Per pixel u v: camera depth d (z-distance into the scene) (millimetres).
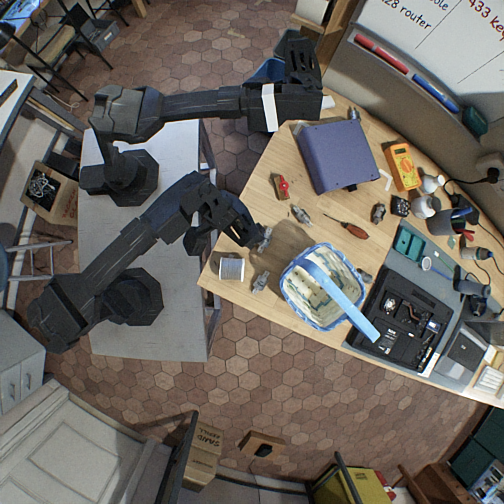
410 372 589
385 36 283
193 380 1400
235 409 1420
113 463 1105
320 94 246
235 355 1394
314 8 310
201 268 719
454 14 158
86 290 275
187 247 414
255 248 556
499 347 586
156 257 684
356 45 296
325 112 538
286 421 1437
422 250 553
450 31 189
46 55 776
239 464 1460
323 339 574
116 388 1396
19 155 945
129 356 701
